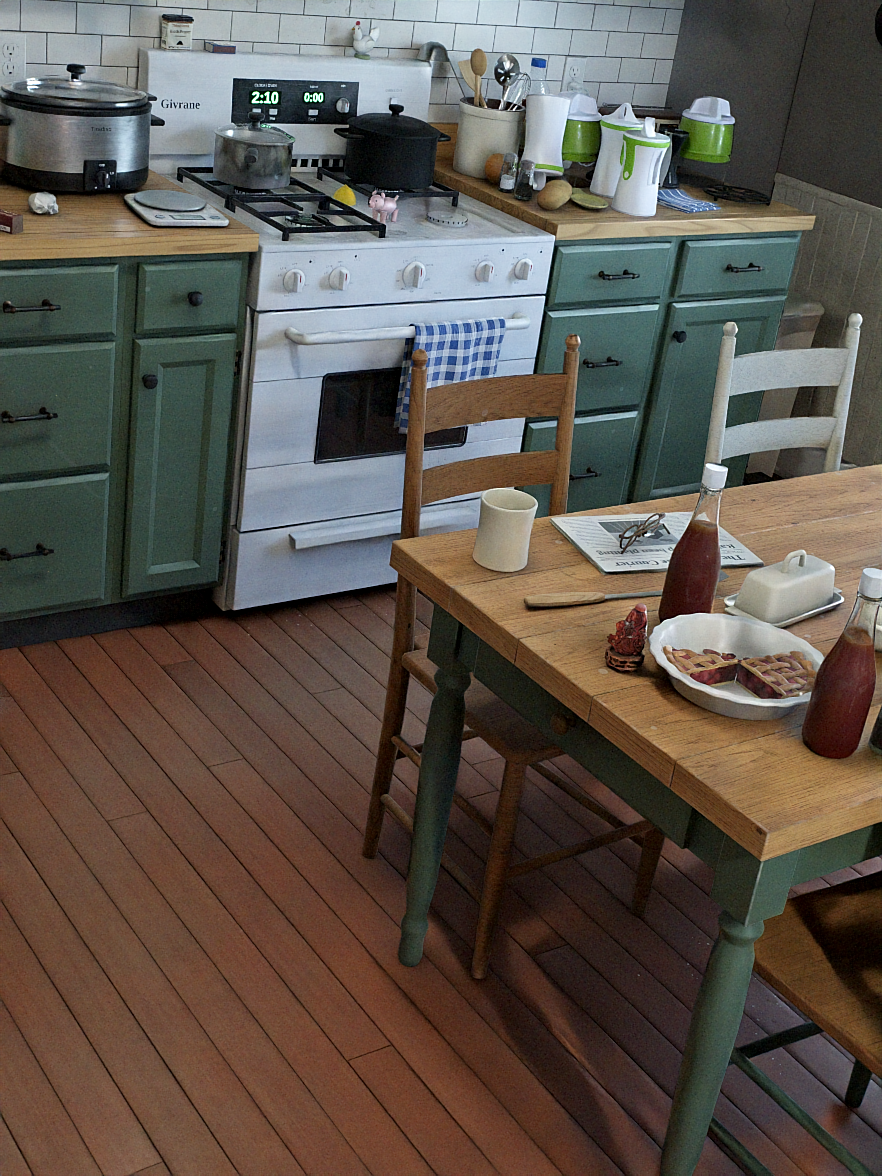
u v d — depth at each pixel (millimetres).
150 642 3567
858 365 4744
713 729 2006
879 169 4580
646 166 3829
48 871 2799
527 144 3947
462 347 3579
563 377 2773
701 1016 2056
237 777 3134
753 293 4187
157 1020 2506
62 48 3526
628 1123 2441
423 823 2561
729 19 4538
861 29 4563
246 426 3453
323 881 2875
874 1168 2428
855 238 4686
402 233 3518
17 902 2715
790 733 2022
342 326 3464
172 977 2597
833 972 2105
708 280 4047
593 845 2726
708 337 4149
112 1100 2347
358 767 3222
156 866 2851
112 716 3274
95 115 3270
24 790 3005
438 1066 2496
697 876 3040
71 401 3203
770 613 2277
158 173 3711
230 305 3309
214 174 3631
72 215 3195
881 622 2226
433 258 3525
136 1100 2353
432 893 2635
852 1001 2057
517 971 2723
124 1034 2469
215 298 3283
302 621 3749
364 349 3523
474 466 2736
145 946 2657
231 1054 2460
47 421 3193
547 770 3025
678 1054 2593
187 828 2964
